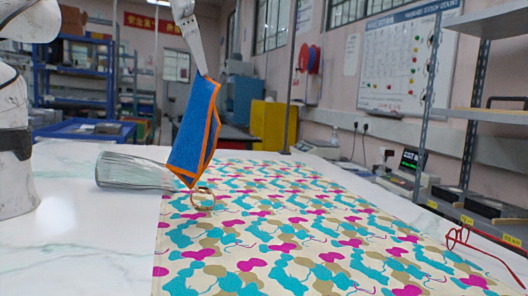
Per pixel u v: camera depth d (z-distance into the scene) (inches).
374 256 23.42
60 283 16.28
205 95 23.51
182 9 20.80
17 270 17.19
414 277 21.07
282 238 24.48
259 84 184.87
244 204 30.93
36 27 23.96
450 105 67.14
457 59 65.79
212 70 391.94
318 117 122.24
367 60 95.34
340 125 106.47
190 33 22.49
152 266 18.79
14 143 22.78
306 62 123.00
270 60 189.25
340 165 87.66
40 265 17.64
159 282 17.30
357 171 82.31
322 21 127.05
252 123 152.37
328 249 23.59
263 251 22.09
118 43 191.13
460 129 64.61
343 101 108.36
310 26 136.18
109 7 342.35
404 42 80.48
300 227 26.96
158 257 19.77
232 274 18.89
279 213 29.64
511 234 40.84
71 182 31.37
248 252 21.70
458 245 27.35
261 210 29.86
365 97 95.63
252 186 37.30
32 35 24.16
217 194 32.96
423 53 74.27
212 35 386.12
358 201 36.57
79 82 172.67
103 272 17.58
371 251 24.18
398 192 62.16
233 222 26.36
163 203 28.78
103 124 76.21
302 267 20.62
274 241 23.81
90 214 24.71
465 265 23.65
